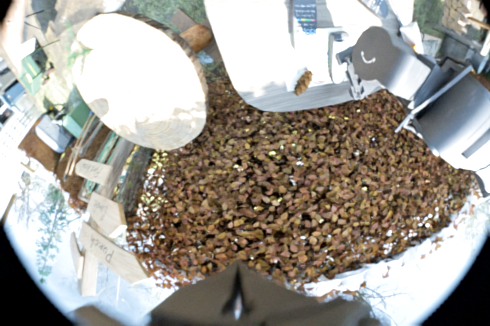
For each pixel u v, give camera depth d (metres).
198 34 0.818
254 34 0.279
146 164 0.853
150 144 0.561
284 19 0.248
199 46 0.840
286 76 0.365
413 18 0.550
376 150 0.579
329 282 0.226
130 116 0.414
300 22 0.231
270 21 0.254
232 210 0.508
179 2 0.794
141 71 0.288
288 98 0.427
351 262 0.294
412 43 0.086
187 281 0.291
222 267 0.341
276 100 0.433
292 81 0.377
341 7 0.203
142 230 0.537
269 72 0.358
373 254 0.238
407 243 0.180
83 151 0.901
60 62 0.752
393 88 0.066
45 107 1.253
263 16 0.245
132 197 0.640
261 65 0.343
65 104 1.377
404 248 0.175
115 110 0.385
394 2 0.131
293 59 0.325
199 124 0.456
